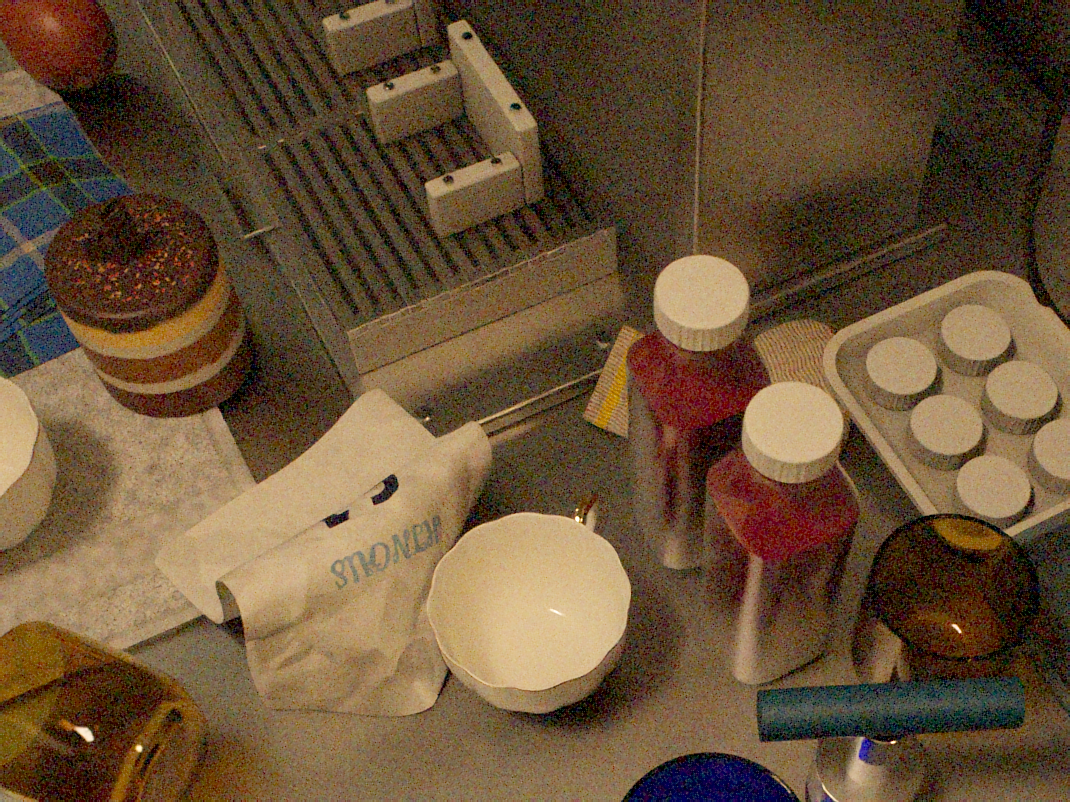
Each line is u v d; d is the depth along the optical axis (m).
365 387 0.708
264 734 0.636
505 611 0.656
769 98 0.624
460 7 0.785
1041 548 0.676
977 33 0.767
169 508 0.682
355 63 0.755
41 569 0.664
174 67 0.804
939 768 0.638
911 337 0.739
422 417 0.699
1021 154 0.752
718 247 0.693
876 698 0.537
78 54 0.769
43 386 0.711
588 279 0.740
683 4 0.576
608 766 0.634
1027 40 0.787
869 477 0.708
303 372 0.726
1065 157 0.727
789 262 0.734
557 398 0.716
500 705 0.607
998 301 0.746
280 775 0.627
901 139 0.696
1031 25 0.779
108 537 0.673
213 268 0.657
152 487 0.687
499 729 0.640
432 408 0.704
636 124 0.795
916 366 0.717
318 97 0.751
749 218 0.687
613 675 0.654
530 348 0.722
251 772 0.627
